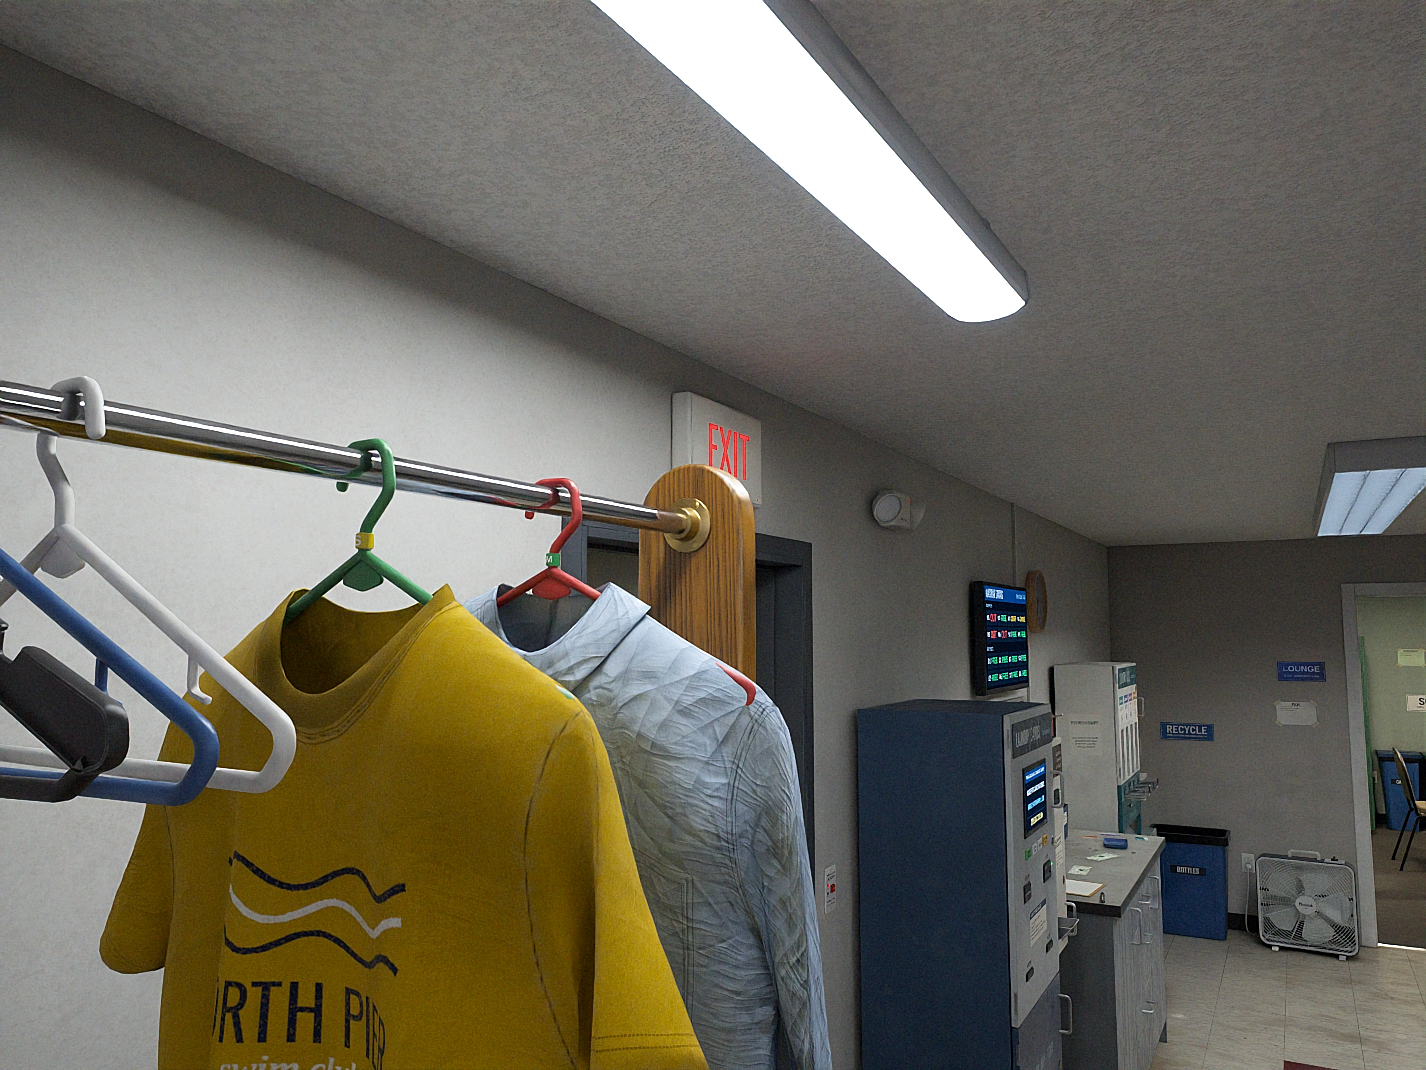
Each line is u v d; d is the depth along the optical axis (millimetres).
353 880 689
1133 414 2815
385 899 646
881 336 2074
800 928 801
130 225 1152
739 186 1377
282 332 1320
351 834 689
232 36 1030
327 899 700
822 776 2730
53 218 1079
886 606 3220
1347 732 6333
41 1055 1030
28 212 1058
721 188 1383
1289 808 6446
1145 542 6804
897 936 2773
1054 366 2308
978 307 1648
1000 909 2649
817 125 1061
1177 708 6804
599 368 1929
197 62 1077
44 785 391
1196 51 1057
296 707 717
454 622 681
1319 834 6357
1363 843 6231
